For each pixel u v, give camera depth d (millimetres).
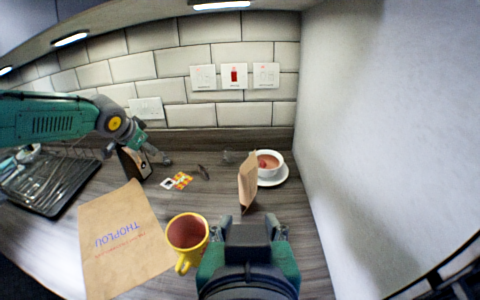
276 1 356
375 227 187
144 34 518
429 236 101
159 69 576
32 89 615
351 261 226
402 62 147
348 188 273
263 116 647
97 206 456
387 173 179
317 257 328
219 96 618
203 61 561
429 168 116
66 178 554
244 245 104
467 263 56
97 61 564
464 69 75
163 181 574
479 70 62
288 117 644
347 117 282
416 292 94
